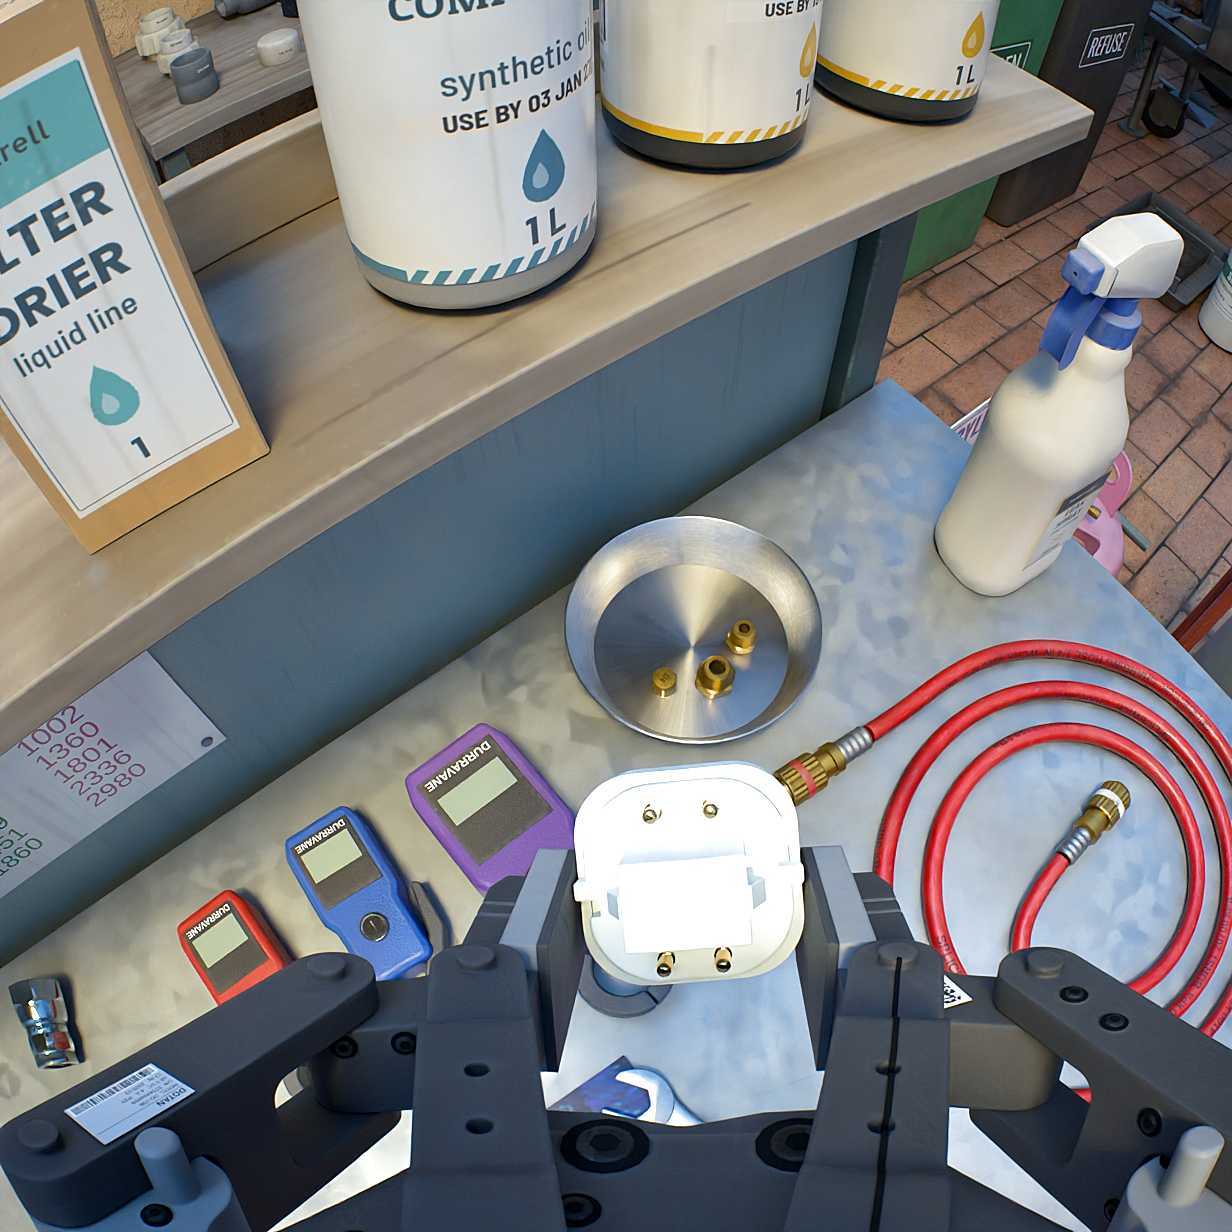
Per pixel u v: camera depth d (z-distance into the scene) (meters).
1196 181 2.468
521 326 0.285
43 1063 0.382
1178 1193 0.057
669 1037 0.442
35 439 0.199
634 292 0.293
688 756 0.527
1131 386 1.883
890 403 0.671
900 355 1.902
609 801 0.151
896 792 0.503
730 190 0.326
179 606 0.243
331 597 0.464
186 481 0.245
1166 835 0.490
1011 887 0.480
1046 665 0.555
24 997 0.397
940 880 0.474
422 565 0.499
